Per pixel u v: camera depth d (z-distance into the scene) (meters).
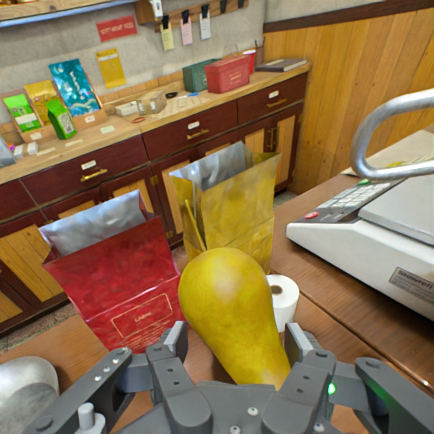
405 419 0.084
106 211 0.288
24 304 1.490
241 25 1.685
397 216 0.336
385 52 1.288
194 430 0.070
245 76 1.470
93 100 1.414
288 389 0.087
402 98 0.110
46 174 1.181
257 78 1.554
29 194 1.208
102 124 1.419
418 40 1.184
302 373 0.095
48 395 0.362
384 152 0.677
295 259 0.469
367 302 0.383
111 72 1.462
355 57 1.394
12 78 1.285
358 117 1.503
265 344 0.140
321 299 0.400
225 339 0.142
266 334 0.141
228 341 0.141
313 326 0.371
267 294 0.146
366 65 1.369
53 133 1.360
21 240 1.293
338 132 1.637
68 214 1.340
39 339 0.439
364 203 0.419
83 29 1.318
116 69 1.466
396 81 1.298
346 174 0.640
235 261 0.148
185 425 0.070
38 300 1.522
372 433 0.101
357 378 0.107
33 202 1.218
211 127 1.472
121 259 0.263
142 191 1.484
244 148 0.342
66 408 0.090
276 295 0.341
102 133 1.291
